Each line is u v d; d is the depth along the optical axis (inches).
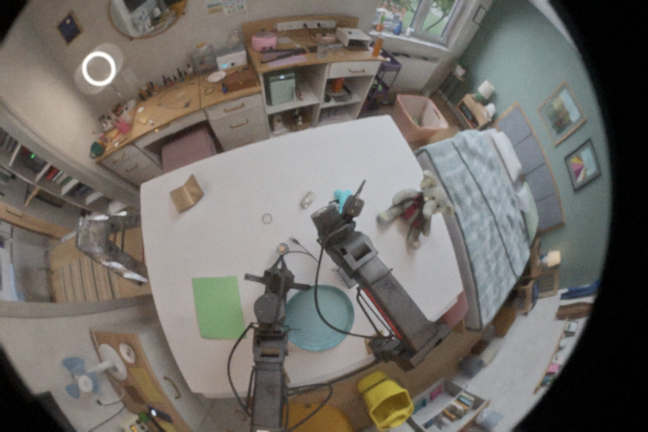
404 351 8.10
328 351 19.31
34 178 18.56
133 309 33.67
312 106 60.31
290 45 40.13
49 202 32.43
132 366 15.18
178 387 18.54
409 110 68.56
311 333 20.12
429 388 33.03
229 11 31.00
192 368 17.51
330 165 28.22
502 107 44.99
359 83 55.15
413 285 22.02
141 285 50.11
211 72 41.95
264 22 35.91
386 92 58.43
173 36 31.10
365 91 54.11
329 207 15.59
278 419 6.03
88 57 17.98
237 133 51.45
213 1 26.63
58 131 19.37
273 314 11.86
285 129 67.15
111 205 56.35
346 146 29.43
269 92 48.95
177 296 21.46
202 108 37.71
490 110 51.52
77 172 27.34
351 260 11.78
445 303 20.47
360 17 39.85
